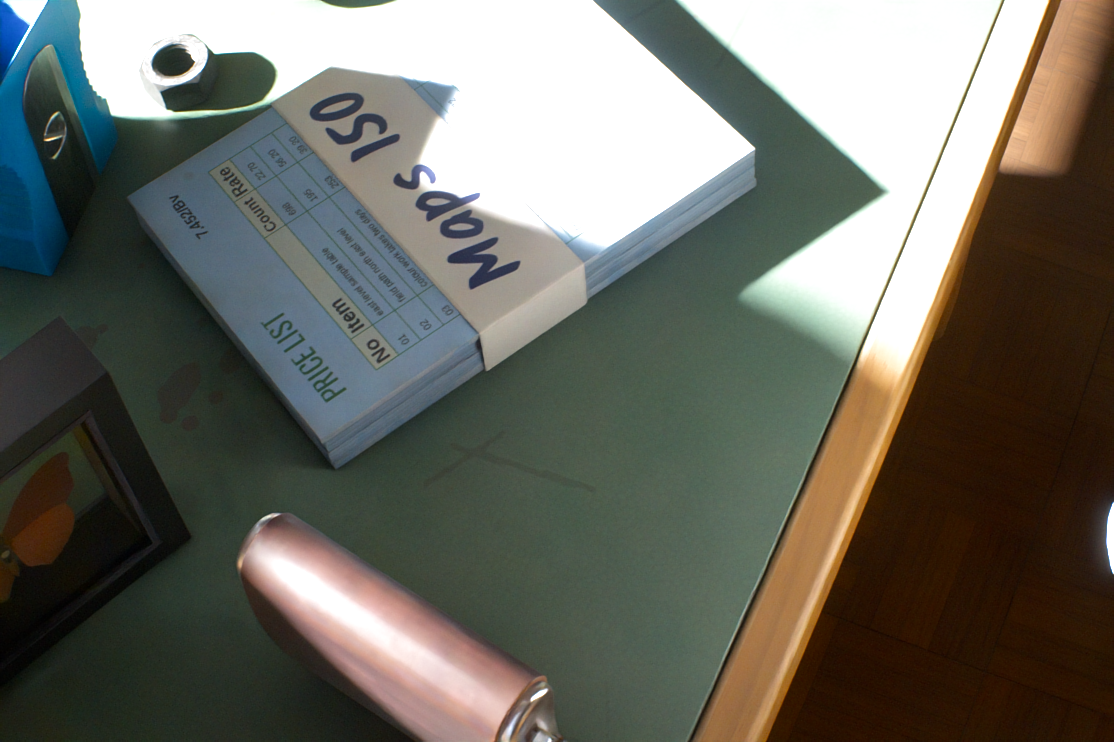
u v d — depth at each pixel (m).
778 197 0.749
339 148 0.738
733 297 0.725
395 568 0.673
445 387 0.704
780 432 0.693
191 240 0.719
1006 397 1.565
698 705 0.640
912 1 0.800
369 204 0.723
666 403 0.702
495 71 0.755
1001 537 1.499
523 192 0.722
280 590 0.569
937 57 0.783
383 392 0.679
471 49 0.762
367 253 0.712
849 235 0.737
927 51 0.785
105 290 0.743
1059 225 1.653
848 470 0.683
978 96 0.770
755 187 0.752
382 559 0.675
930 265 0.728
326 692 0.650
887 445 0.713
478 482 0.689
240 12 0.818
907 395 0.723
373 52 0.763
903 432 1.553
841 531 0.672
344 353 0.689
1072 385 1.568
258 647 0.660
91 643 0.663
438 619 0.558
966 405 1.563
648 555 0.671
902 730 1.419
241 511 0.688
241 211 0.725
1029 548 1.492
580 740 0.636
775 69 0.783
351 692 0.607
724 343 0.715
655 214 0.714
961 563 1.489
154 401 0.715
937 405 1.565
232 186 0.732
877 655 1.453
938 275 0.725
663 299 0.726
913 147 0.758
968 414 1.559
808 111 0.771
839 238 0.737
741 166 0.734
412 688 0.554
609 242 0.708
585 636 0.656
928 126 0.764
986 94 0.771
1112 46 1.760
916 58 0.783
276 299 0.703
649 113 0.739
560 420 0.701
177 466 0.700
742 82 0.780
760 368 0.708
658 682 0.645
